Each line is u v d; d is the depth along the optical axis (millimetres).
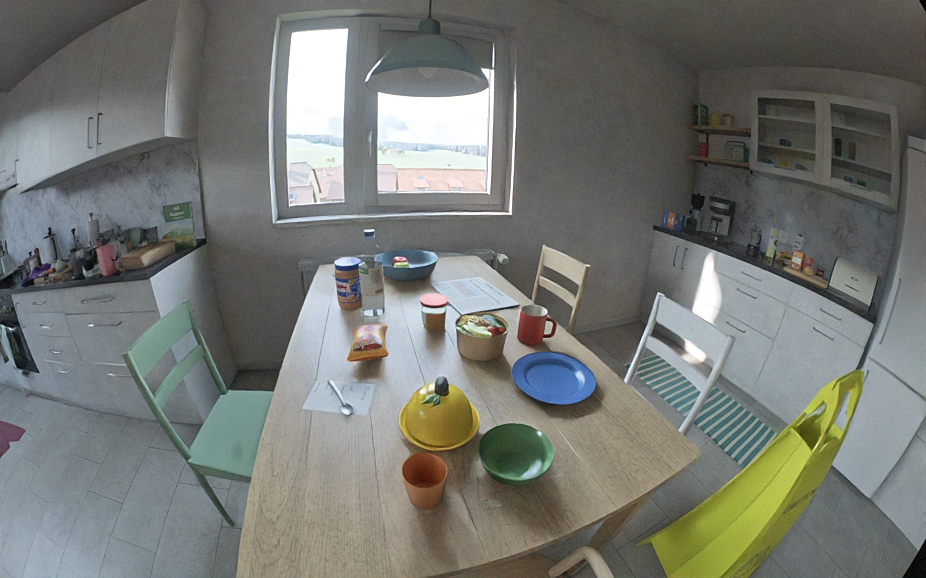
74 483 490
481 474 467
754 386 1345
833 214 973
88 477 583
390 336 905
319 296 1155
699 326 803
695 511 559
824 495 469
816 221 1132
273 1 1099
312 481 424
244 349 1719
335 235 1664
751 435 1089
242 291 1607
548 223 1987
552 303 2213
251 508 344
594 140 1874
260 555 271
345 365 756
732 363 1554
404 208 1817
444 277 1394
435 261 1326
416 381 713
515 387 696
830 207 991
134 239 1249
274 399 604
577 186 1954
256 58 1206
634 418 566
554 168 1869
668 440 488
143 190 1209
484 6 1407
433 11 1360
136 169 1151
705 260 1807
